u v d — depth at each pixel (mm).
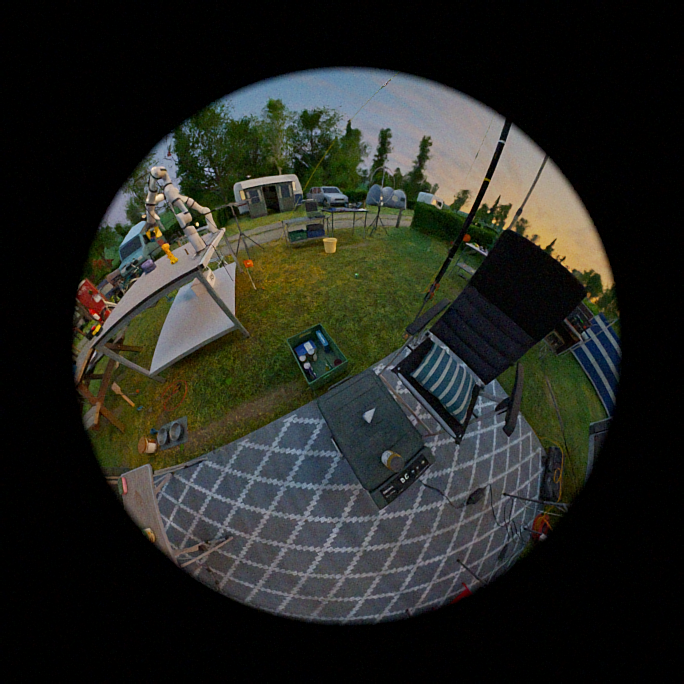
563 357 1318
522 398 973
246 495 591
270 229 3970
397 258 2510
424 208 3631
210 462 663
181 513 369
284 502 607
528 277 375
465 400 493
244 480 646
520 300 436
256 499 589
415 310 1620
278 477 693
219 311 1208
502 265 452
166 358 858
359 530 531
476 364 665
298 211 6703
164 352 891
